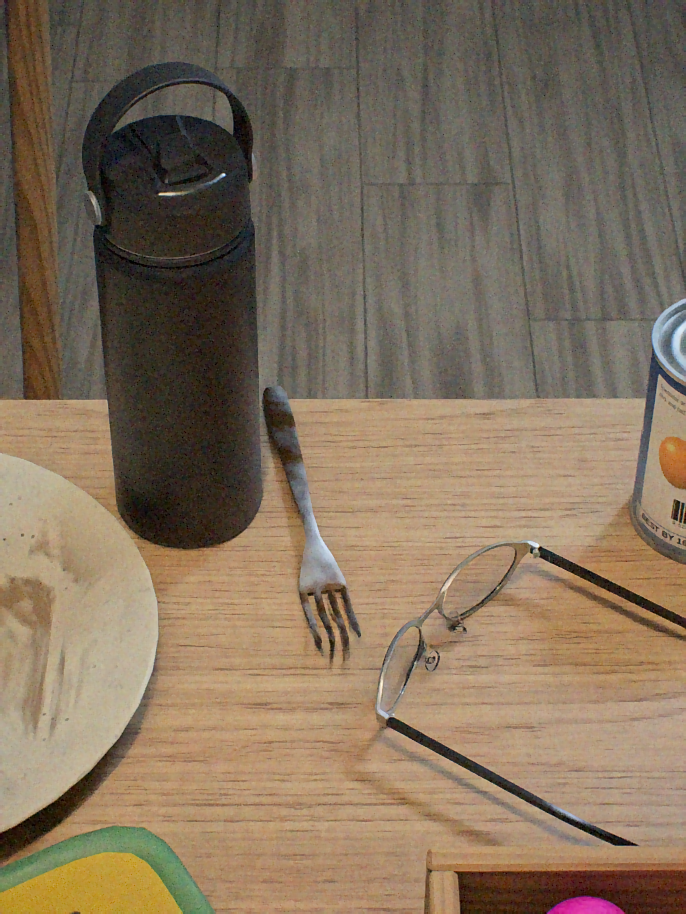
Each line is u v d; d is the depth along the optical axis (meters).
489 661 1.021
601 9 2.877
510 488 1.107
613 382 2.328
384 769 0.974
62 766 0.950
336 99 2.719
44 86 1.444
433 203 2.561
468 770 0.974
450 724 0.993
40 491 1.076
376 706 0.969
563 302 2.427
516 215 2.545
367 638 1.031
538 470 1.117
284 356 2.357
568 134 2.666
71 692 0.991
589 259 2.484
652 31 2.838
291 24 2.847
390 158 2.627
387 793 0.964
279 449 1.120
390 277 2.458
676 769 0.975
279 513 1.093
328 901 0.922
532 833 0.948
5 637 1.020
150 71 0.934
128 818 0.953
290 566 1.066
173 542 1.070
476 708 1.000
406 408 1.151
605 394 2.314
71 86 2.738
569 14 2.868
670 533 1.062
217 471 1.042
